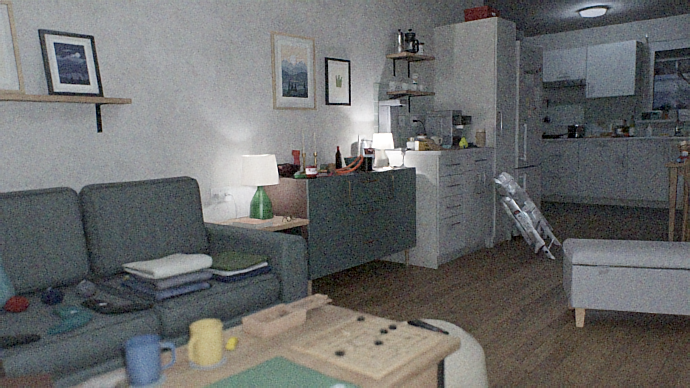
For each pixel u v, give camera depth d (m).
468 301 3.281
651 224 5.705
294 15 3.597
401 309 3.162
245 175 3.123
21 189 2.394
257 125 3.402
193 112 3.041
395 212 3.894
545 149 7.609
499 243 4.931
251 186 3.391
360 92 4.176
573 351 2.517
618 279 2.715
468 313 3.066
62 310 1.907
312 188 3.212
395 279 3.809
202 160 3.103
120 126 2.721
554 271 3.924
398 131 4.352
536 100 5.205
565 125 7.974
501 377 2.268
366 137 4.264
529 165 5.182
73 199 2.247
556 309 3.102
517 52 4.863
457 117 4.557
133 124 2.773
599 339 2.653
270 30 3.444
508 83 4.783
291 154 3.644
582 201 7.412
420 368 1.347
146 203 2.480
